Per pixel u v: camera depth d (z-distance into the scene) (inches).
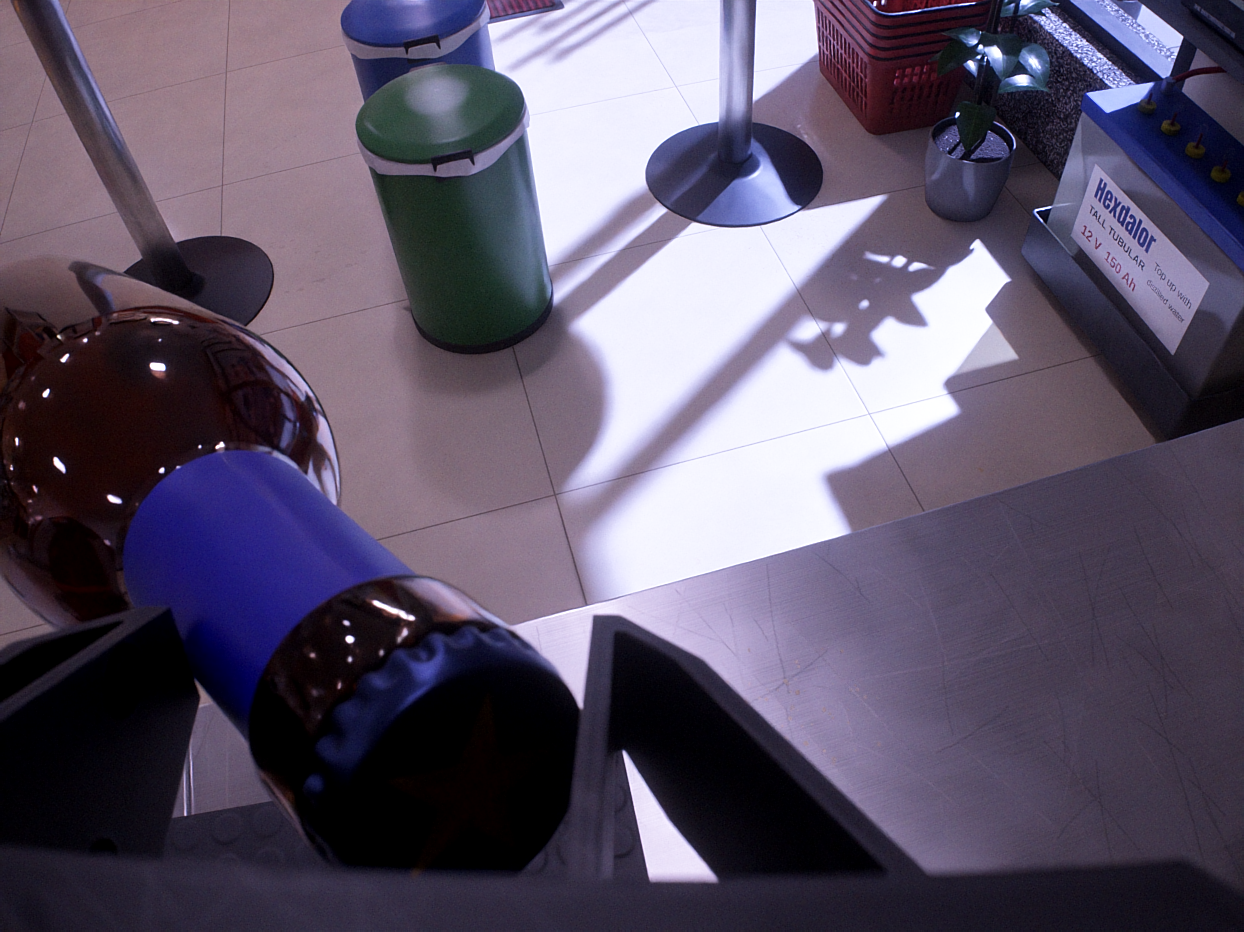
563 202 87.61
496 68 103.25
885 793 19.26
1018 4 70.16
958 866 18.24
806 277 79.58
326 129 97.97
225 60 109.23
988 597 21.88
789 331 75.83
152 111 103.35
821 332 75.57
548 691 3.37
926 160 81.33
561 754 3.49
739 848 3.54
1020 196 84.93
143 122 102.03
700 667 3.50
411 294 74.07
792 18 106.75
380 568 3.91
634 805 19.45
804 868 3.17
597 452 69.45
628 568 63.33
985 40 67.79
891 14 79.97
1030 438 67.96
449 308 72.54
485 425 71.62
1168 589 21.65
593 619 3.98
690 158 89.63
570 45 105.40
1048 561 22.35
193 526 4.41
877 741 19.96
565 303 79.24
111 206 92.48
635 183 88.76
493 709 3.23
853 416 70.14
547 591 62.61
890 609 21.86
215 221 89.48
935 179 80.72
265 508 4.38
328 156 94.82
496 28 108.96
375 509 67.44
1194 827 18.25
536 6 111.21
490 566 64.02
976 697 20.40
